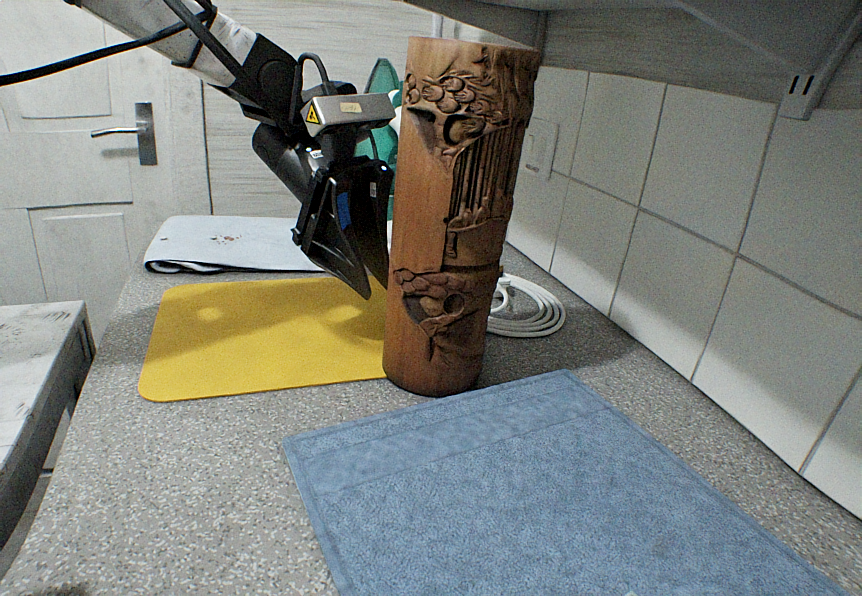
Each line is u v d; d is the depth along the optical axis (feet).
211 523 1.137
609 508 1.250
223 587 0.995
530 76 1.257
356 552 1.090
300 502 1.217
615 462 1.402
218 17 1.392
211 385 1.584
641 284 2.020
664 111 1.821
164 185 4.054
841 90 1.237
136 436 1.362
